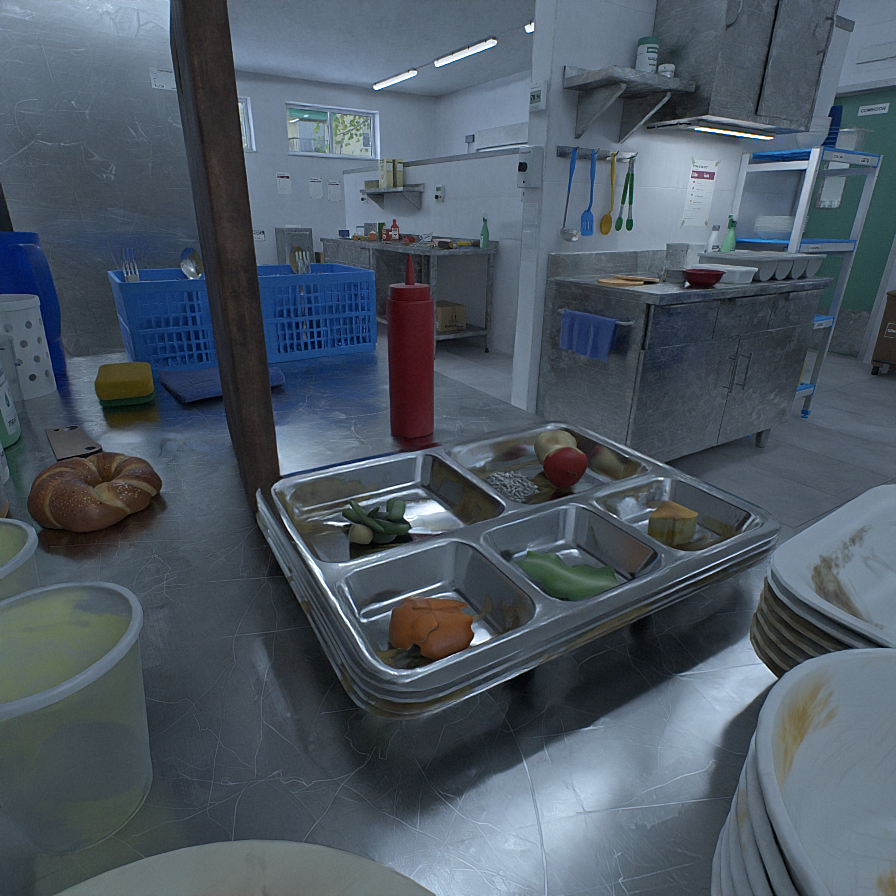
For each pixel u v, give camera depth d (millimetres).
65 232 1935
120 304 904
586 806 257
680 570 343
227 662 336
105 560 432
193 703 308
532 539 408
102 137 1902
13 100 1755
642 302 2046
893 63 4242
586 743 288
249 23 5704
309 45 6430
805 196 2647
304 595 338
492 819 251
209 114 362
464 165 4837
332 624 294
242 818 250
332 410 765
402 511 433
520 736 291
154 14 1866
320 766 274
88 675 203
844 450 2956
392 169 5566
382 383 889
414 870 231
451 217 5152
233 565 428
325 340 1040
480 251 4521
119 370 807
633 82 2046
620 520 399
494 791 263
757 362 2537
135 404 777
